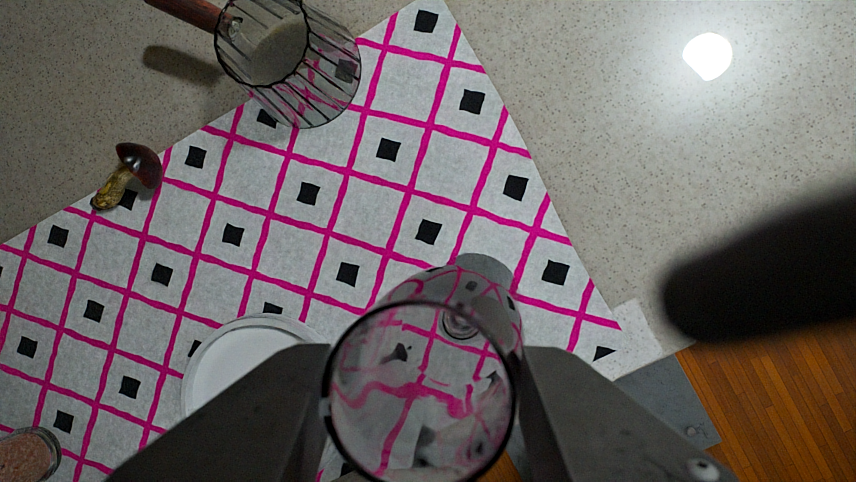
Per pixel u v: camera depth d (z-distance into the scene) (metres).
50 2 0.403
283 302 0.377
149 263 0.391
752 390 1.195
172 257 0.388
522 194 0.352
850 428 1.168
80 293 0.399
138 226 0.391
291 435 0.122
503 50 0.356
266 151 0.377
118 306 0.395
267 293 0.378
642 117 0.344
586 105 0.349
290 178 0.374
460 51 0.356
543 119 0.353
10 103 0.409
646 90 0.344
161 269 0.389
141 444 0.394
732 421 1.202
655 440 0.123
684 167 0.341
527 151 0.351
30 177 0.408
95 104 0.399
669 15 0.341
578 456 0.116
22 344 0.406
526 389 0.159
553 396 0.139
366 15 0.369
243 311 0.381
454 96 0.357
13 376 0.408
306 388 0.141
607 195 0.348
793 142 0.332
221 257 0.383
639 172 0.345
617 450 0.119
